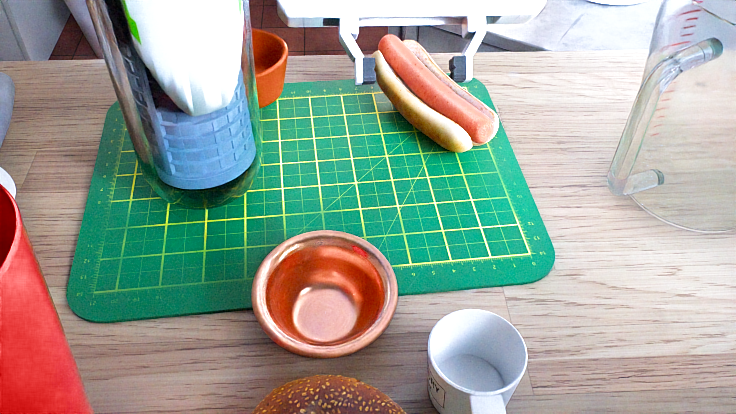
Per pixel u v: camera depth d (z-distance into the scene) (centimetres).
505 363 35.7
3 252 27.3
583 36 74.4
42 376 25.3
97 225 43.9
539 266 42.0
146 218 44.4
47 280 41.0
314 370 37.0
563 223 44.9
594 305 40.3
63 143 49.9
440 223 44.4
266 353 37.7
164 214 44.6
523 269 41.8
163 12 32.8
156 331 38.6
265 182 46.9
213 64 36.0
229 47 36.2
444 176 47.6
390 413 32.4
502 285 41.1
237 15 35.8
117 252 42.3
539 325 39.2
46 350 25.2
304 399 32.4
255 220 44.4
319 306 39.6
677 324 39.4
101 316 38.9
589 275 41.9
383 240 43.3
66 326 38.7
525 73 57.0
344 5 49.0
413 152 49.3
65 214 44.9
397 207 45.4
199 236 43.3
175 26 33.5
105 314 39.0
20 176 47.4
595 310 40.0
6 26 192.6
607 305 40.3
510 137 51.1
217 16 34.4
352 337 35.5
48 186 46.7
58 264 41.9
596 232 44.4
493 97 54.6
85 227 43.7
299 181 47.0
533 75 56.8
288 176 47.4
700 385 36.6
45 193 46.2
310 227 44.0
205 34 34.6
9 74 55.9
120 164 48.0
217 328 38.8
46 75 55.9
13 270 22.0
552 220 45.1
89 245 42.7
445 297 40.5
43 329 24.7
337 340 38.2
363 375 36.8
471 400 31.6
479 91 54.7
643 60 58.6
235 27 36.0
